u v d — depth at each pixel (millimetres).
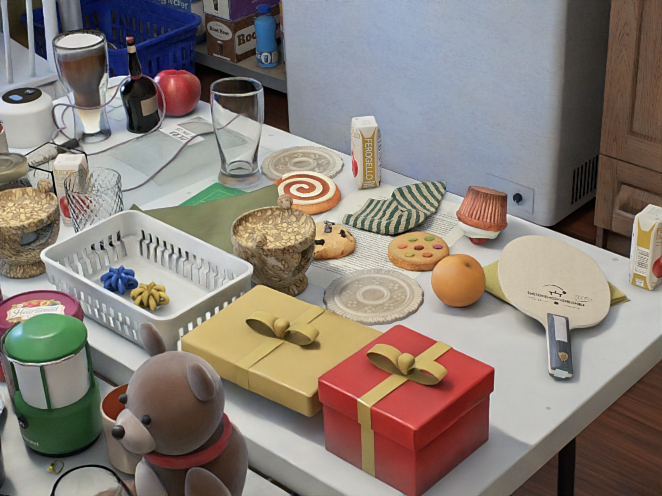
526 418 1434
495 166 3226
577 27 2968
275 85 3971
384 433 1305
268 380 1412
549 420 1430
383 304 1645
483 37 3080
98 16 4272
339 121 3564
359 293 1663
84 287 1602
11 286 1725
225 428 1285
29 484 1429
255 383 1429
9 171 1800
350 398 1321
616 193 3033
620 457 2486
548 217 3185
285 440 1417
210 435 1244
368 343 1401
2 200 1769
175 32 3869
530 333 1580
